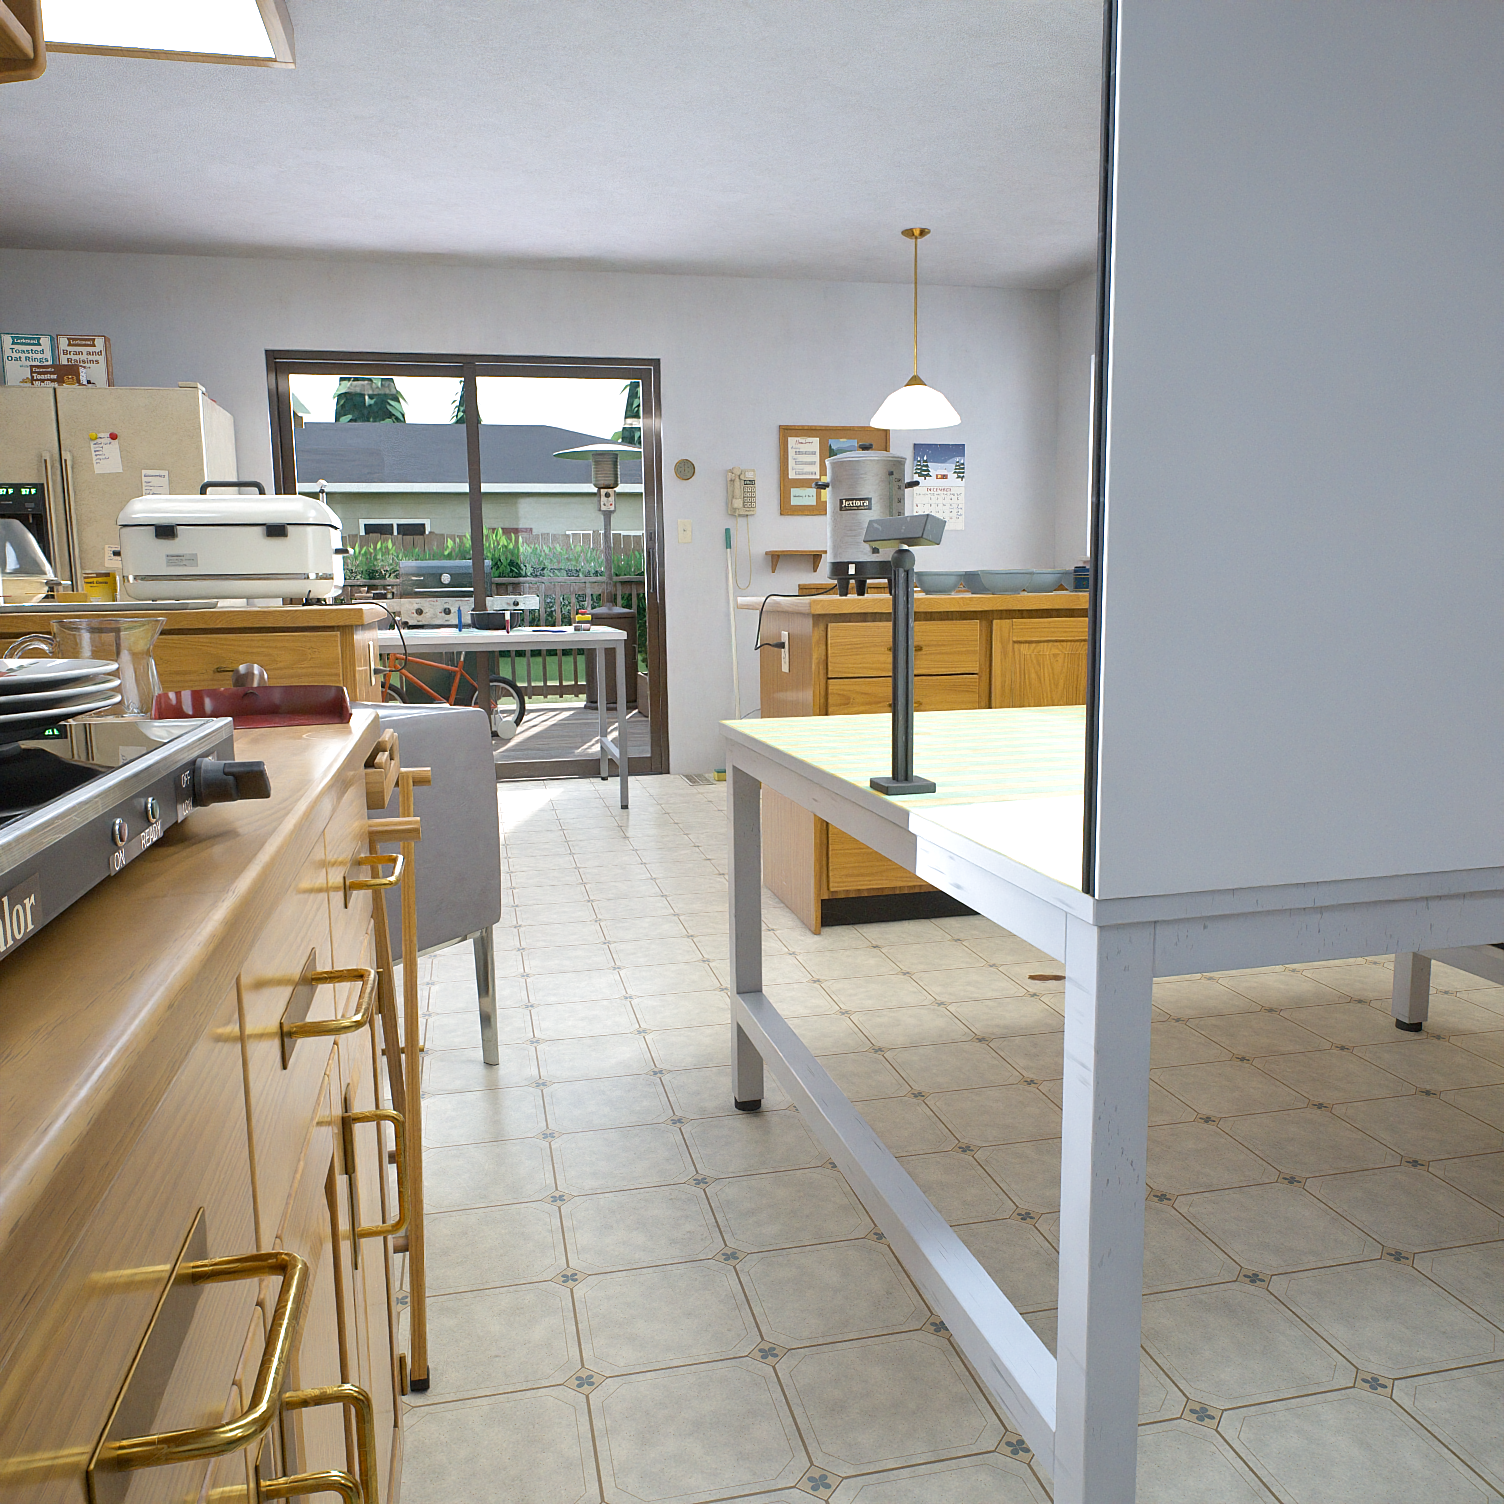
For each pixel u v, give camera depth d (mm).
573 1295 1652
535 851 4445
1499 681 975
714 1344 1541
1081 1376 997
